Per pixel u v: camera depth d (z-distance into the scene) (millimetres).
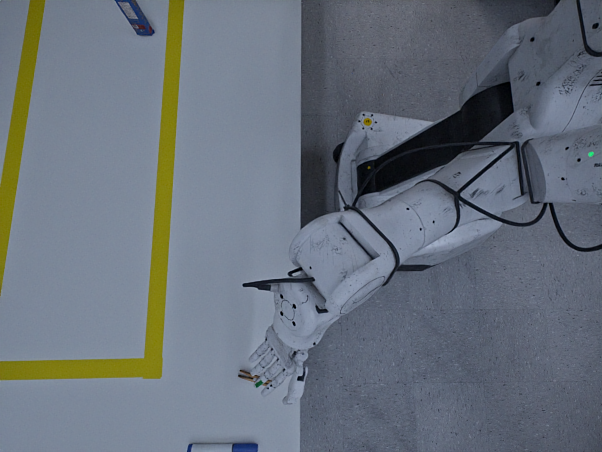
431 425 1308
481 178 419
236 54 738
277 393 631
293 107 721
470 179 403
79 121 708
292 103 723
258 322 651
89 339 640
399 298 1381
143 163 696
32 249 665
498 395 1329
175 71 729
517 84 526
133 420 619
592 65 409
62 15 746
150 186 689
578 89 447
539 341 1365
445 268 1404
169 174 693
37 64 726
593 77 431
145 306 651
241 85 727
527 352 1357
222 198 688
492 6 1602
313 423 1301
